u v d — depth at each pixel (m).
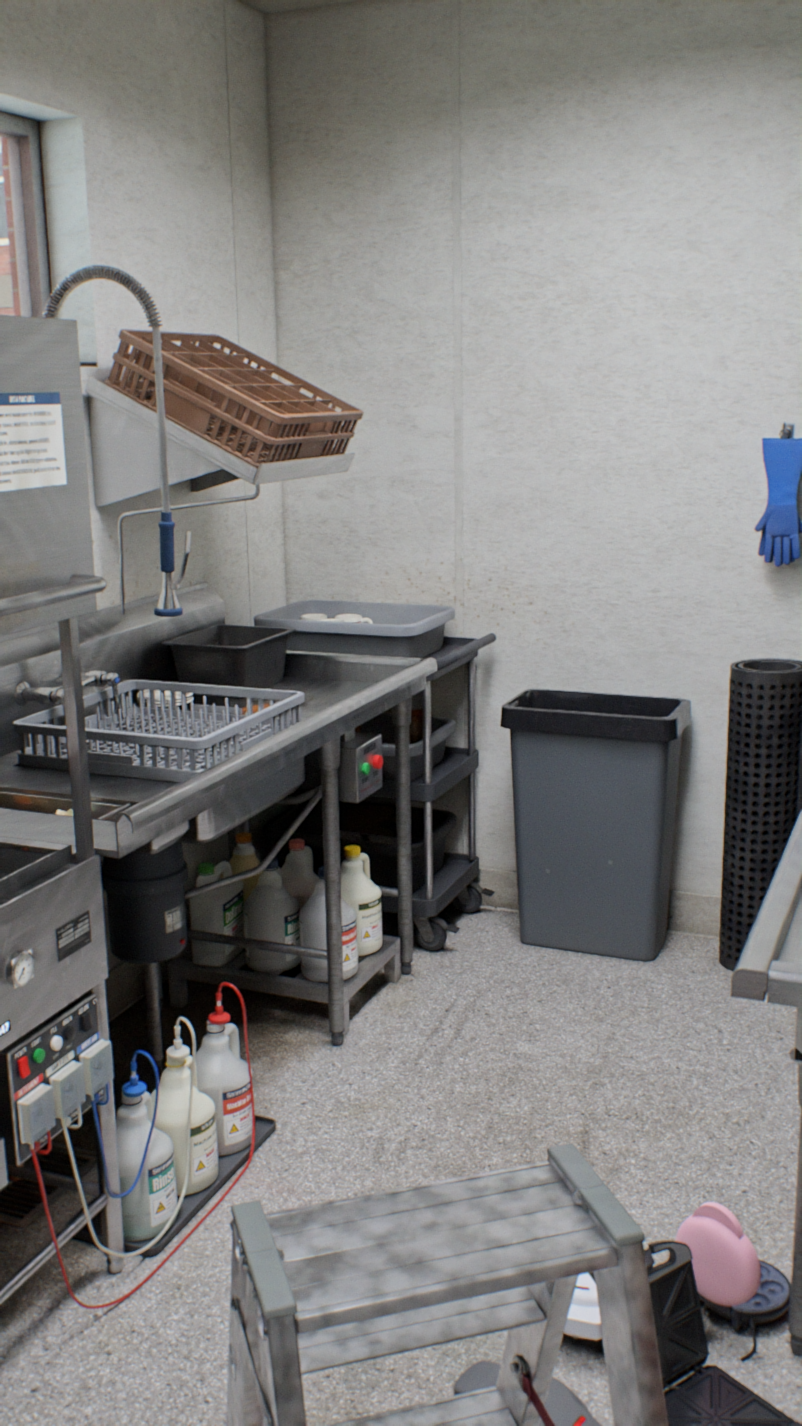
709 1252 2.436
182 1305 2.593
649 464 4.033
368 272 4.233
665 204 3.855
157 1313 2.571
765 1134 3.145
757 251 3.789
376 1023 3.732
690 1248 2.467
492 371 4.152
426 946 4.198
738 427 3.913
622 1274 1.497
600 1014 3.761
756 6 3.655
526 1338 1.820
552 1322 1.742
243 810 3.093
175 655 3.764
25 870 2.372
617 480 4.080
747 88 3.708
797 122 3.679
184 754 3.076
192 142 3.860
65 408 2.283
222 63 3.976
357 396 4.338
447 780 4.142
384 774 4.135
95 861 2.493
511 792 4.437
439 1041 3.623
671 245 3.873
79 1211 2.860
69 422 2.296
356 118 4.140
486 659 4.368
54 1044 2.422
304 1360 1.667
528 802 4.105
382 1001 3.866
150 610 3.783
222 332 4.087
